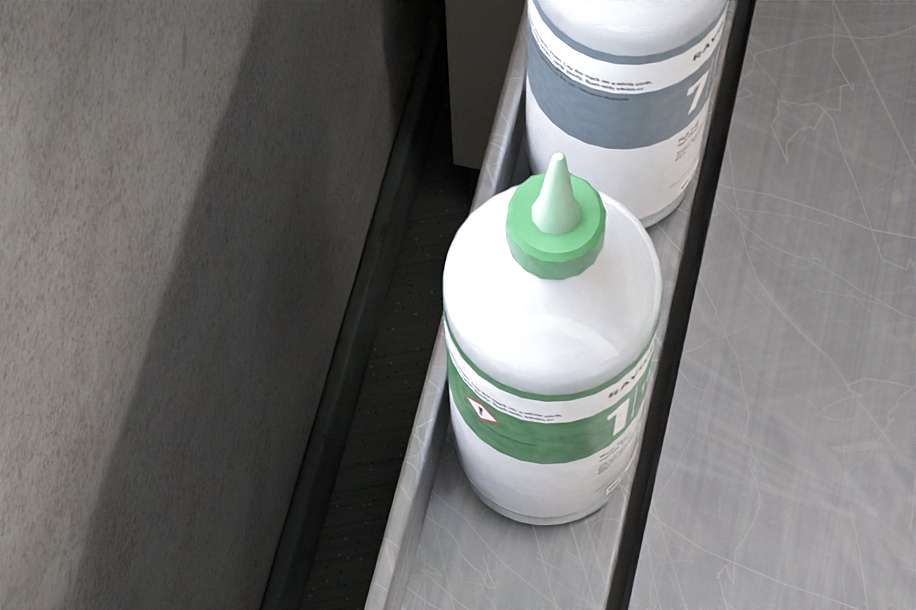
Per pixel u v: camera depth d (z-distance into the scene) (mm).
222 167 1044
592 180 590
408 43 1546
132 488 1000
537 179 456
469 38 1396
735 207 629
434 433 566
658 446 600
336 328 1494
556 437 511
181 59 924
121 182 871
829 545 583
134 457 991
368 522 1548
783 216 627
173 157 946
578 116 558
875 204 628
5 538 815
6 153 723
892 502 588
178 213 976
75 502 905
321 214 1341
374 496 1556
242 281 1147
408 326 1614
